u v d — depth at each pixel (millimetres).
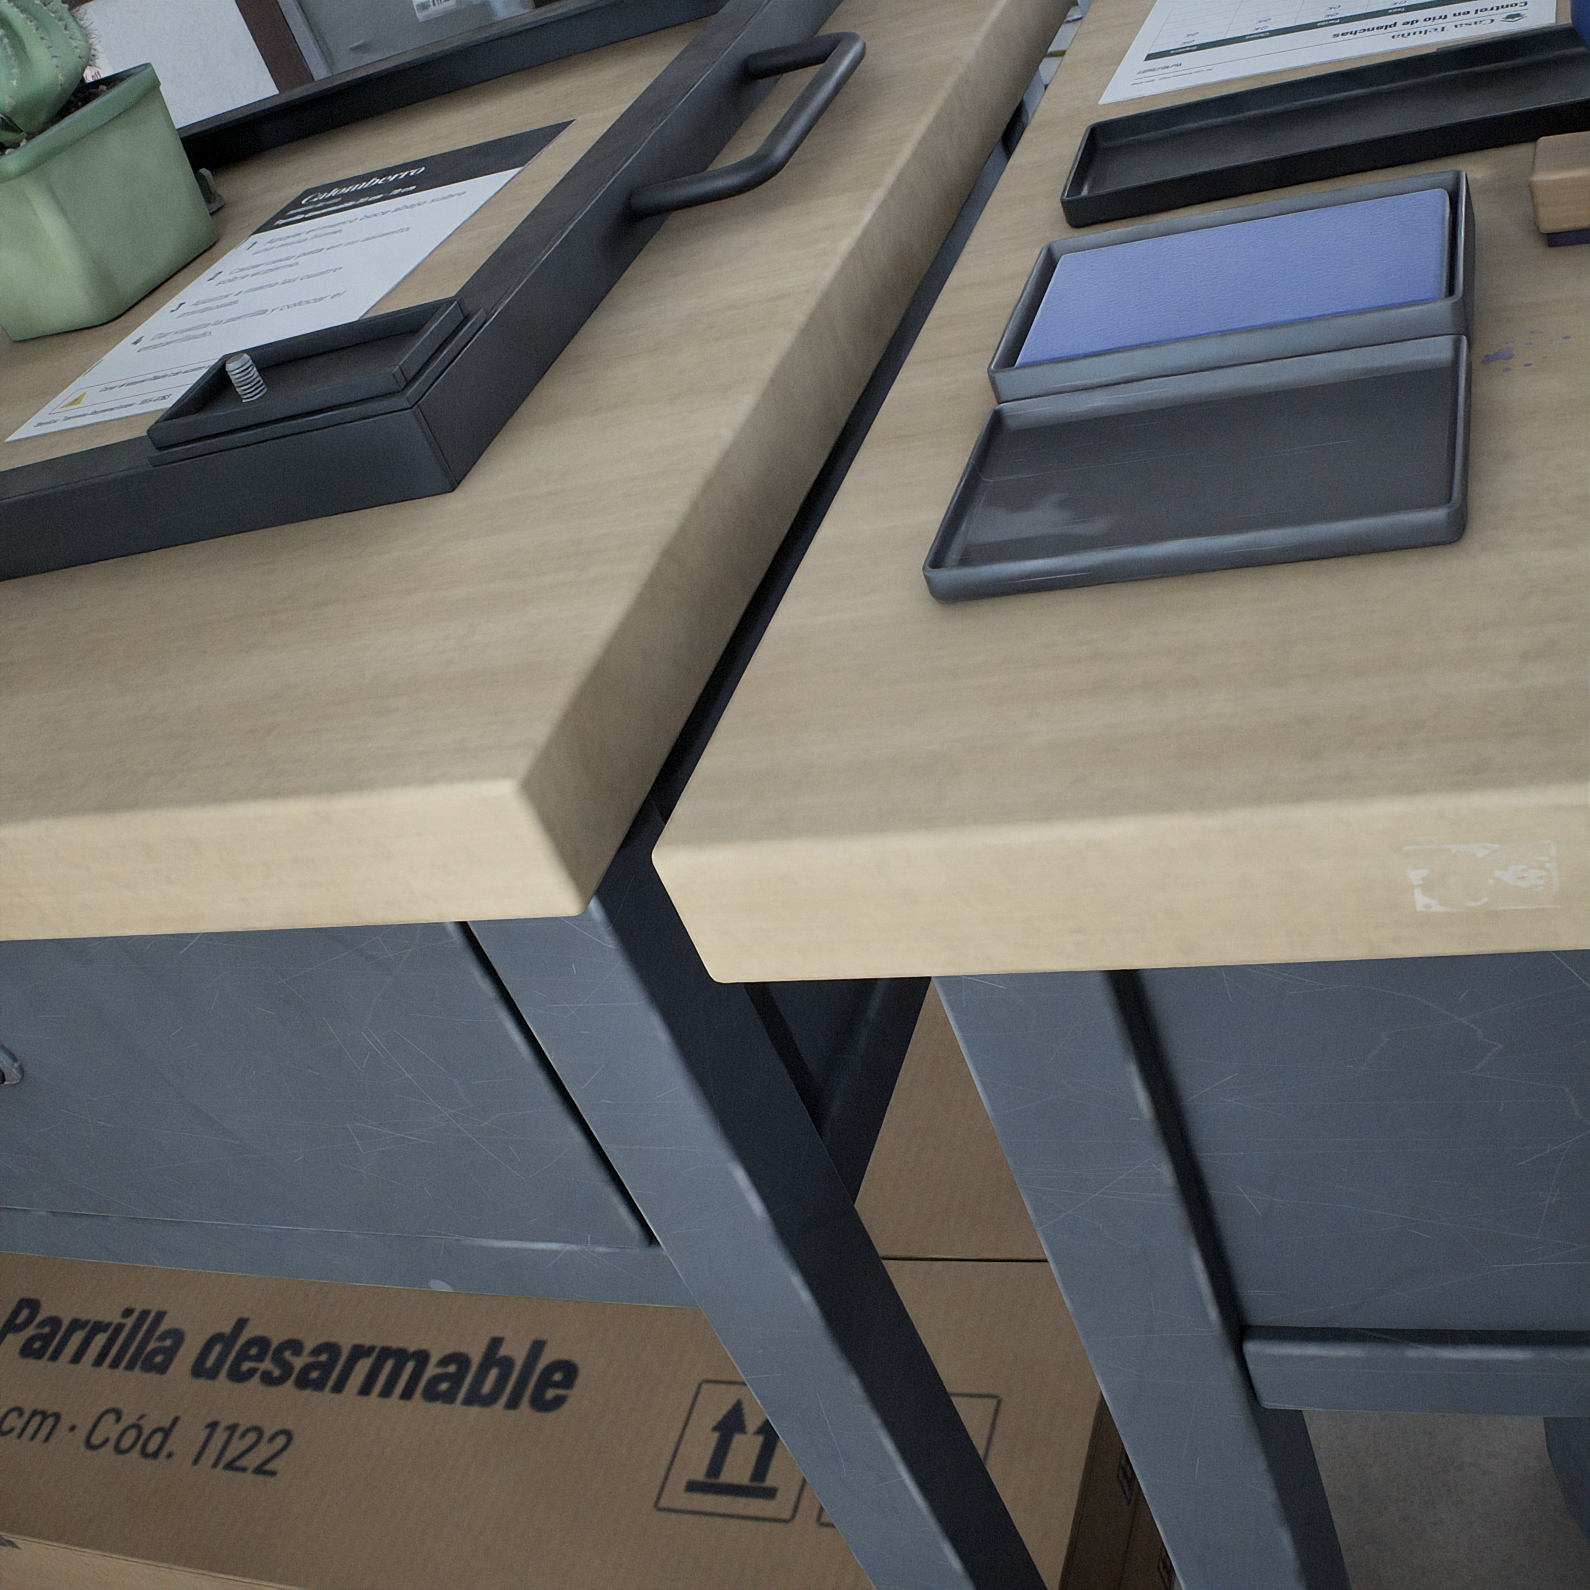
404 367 470
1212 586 367
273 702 424
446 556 452
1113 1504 894
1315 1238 443
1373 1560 1070
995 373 438
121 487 515
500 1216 545
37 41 714
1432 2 584
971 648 379
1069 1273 461
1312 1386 471
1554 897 302
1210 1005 403
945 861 339
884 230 551
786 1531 886
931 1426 592
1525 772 295
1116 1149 424
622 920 449
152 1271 1194
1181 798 320
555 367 528
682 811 369
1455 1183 416
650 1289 554
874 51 675
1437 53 523
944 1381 925
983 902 342
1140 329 434
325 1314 1110
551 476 468
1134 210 521
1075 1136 425
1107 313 447
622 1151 502
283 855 396
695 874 361
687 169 614
